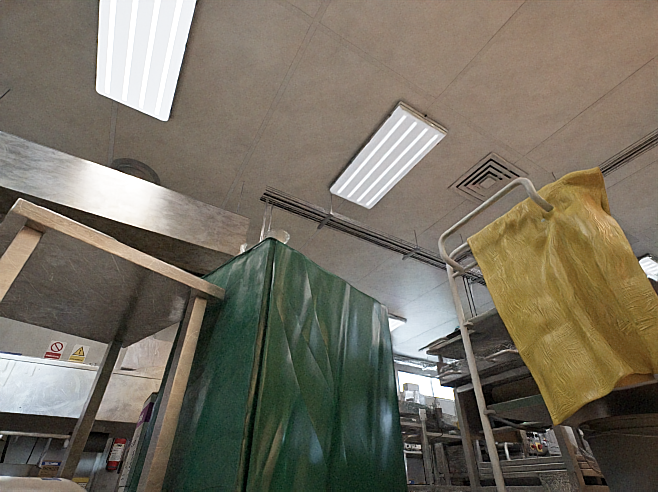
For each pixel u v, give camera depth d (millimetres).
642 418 824
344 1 2364
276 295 997
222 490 720
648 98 2931
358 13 2423
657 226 4325
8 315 1169
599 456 880
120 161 3509
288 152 3413
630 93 2895
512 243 1105
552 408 873
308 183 3752
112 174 2873
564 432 1437
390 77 2794
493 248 1175
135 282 981
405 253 4343
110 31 2444
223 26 2494
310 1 2365
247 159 3483
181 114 3075
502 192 1101
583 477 1373
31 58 2684
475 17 2439
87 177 2748
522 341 994
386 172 3504
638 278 746
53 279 970
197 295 1044
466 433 1870
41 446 4451
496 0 2355
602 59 2671
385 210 4104
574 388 807
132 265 908
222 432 807
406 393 4625
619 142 3298
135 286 1000
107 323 1220
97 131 3224
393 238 4129
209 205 3222
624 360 737
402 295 5857
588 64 2702
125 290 1020
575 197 948
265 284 1008
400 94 2912
